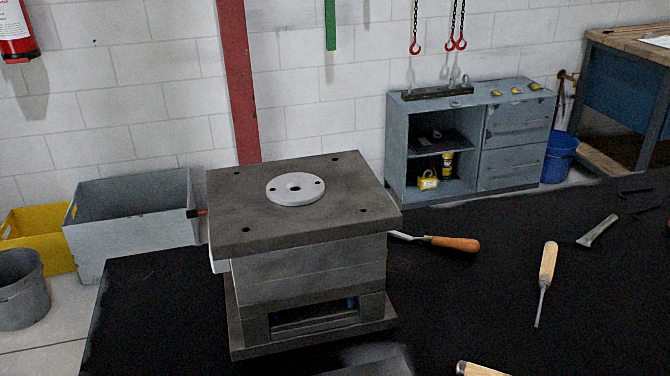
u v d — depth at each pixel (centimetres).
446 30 270.7
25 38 211.1
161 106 253.6
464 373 78.8
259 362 84.2
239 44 231.4
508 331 88.5
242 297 78.1
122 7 227.5
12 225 252.8
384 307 86.8
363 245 78.8
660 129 256.4
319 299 82.2
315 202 81.8
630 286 97.5
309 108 273.5
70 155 254.5
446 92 267.6
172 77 247.9
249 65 237.2
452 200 286.7
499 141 272.0
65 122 246.0
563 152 293.1
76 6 222.9
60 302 229.0
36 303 214.9
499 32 278.9
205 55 246.6
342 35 258.3
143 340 89.2
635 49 256.0
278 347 85.3
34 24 222.4
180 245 241.3
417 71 278.4
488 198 126.9
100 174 263.2
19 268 226.0
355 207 80.1
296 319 84.6
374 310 86.5
